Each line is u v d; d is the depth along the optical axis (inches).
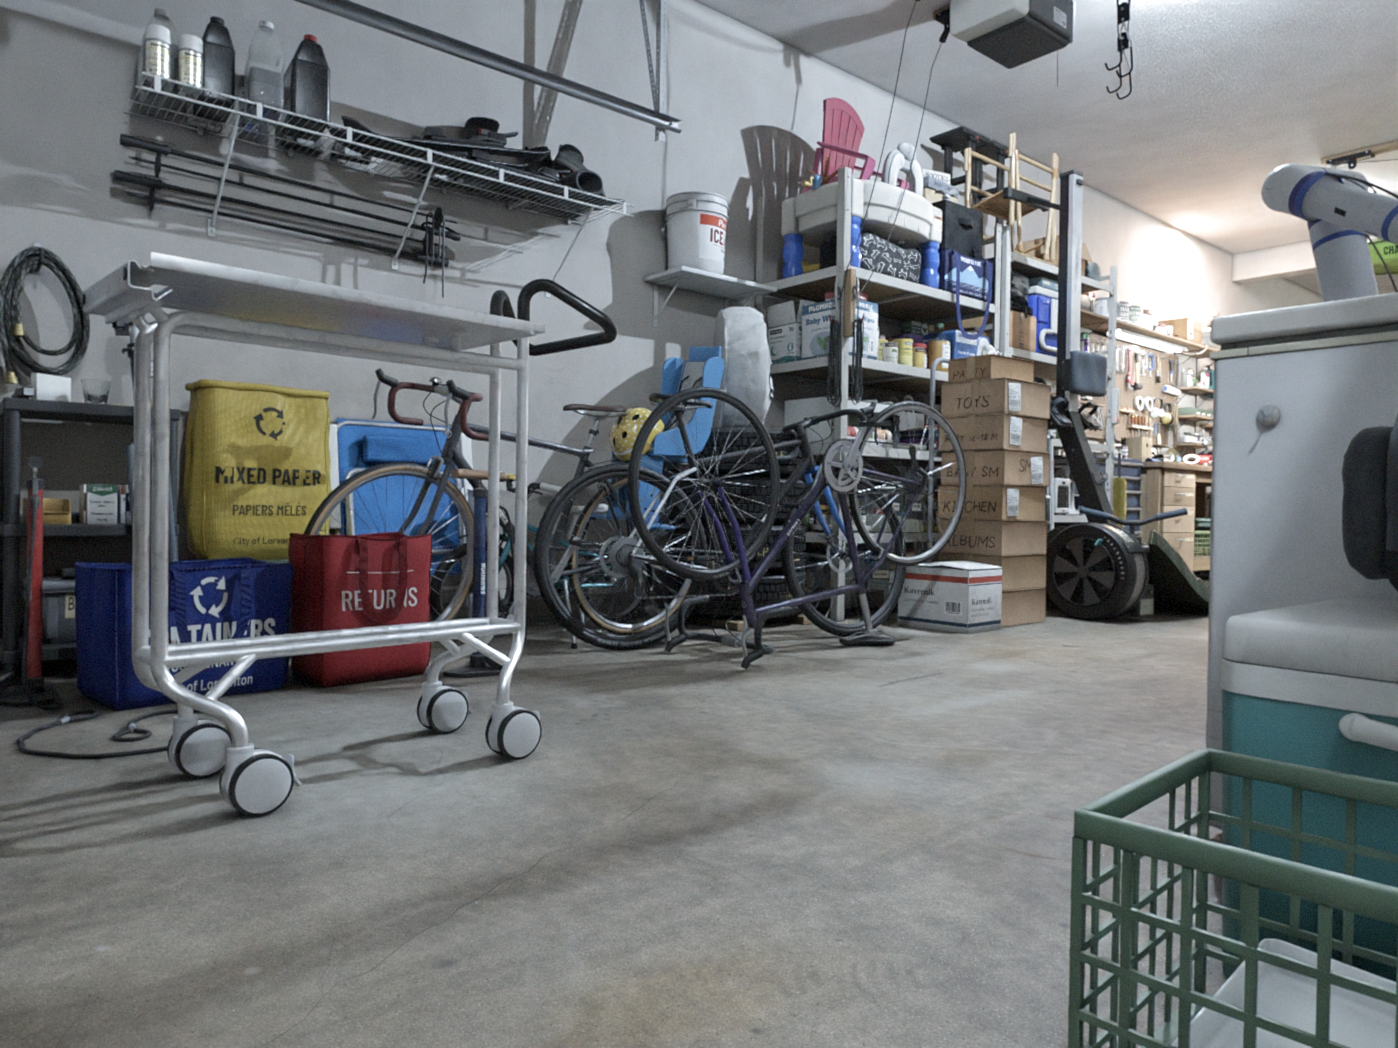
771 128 196.65
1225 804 42.00
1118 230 295.89
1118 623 177.13
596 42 168.06
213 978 40.89
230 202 129.68
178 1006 38.59
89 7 118.68
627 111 153.87
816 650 137.74
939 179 214.55
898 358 186.48
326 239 138.15
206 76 117.72
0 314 109.67
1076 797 68.73
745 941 45.14
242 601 98.80
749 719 92.33
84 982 40.38
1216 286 345.53
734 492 159.45
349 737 82.90
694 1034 37.13
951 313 211.94
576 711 94.71
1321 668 38.70
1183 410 322.44
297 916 47.10
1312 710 38.96
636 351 175.08
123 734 82.36
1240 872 28.07
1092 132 242.72
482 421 154.98
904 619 168.50
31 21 114.85
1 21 112.96
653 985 40.87
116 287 58.48
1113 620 181.94
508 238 157.44
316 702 97.04
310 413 128.09
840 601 173.61
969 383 173.51
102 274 120.12
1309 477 55.85
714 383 149.30
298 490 126.66
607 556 149.15
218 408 119.82
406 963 42.48
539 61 160.64
